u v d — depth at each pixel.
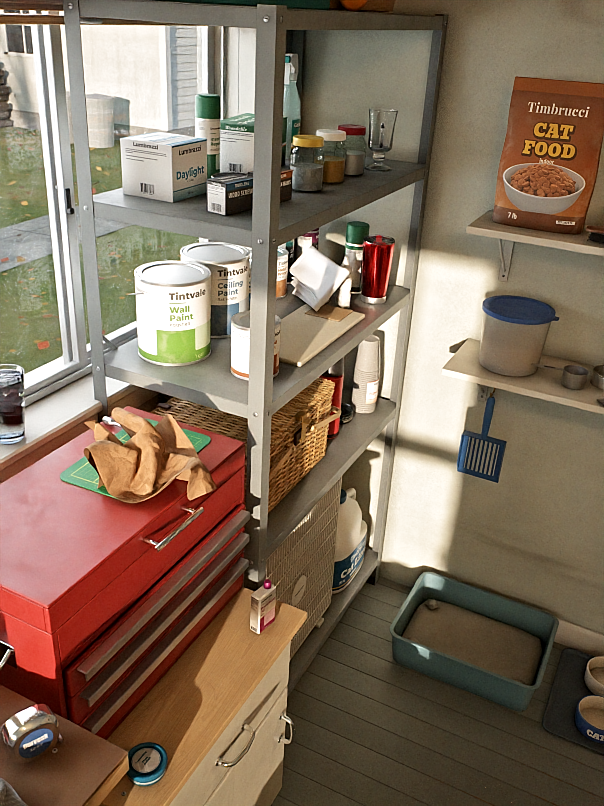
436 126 2.103
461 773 2.102
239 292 1.866
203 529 1.499
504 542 2.518
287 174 1.623
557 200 1.890
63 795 1.031
